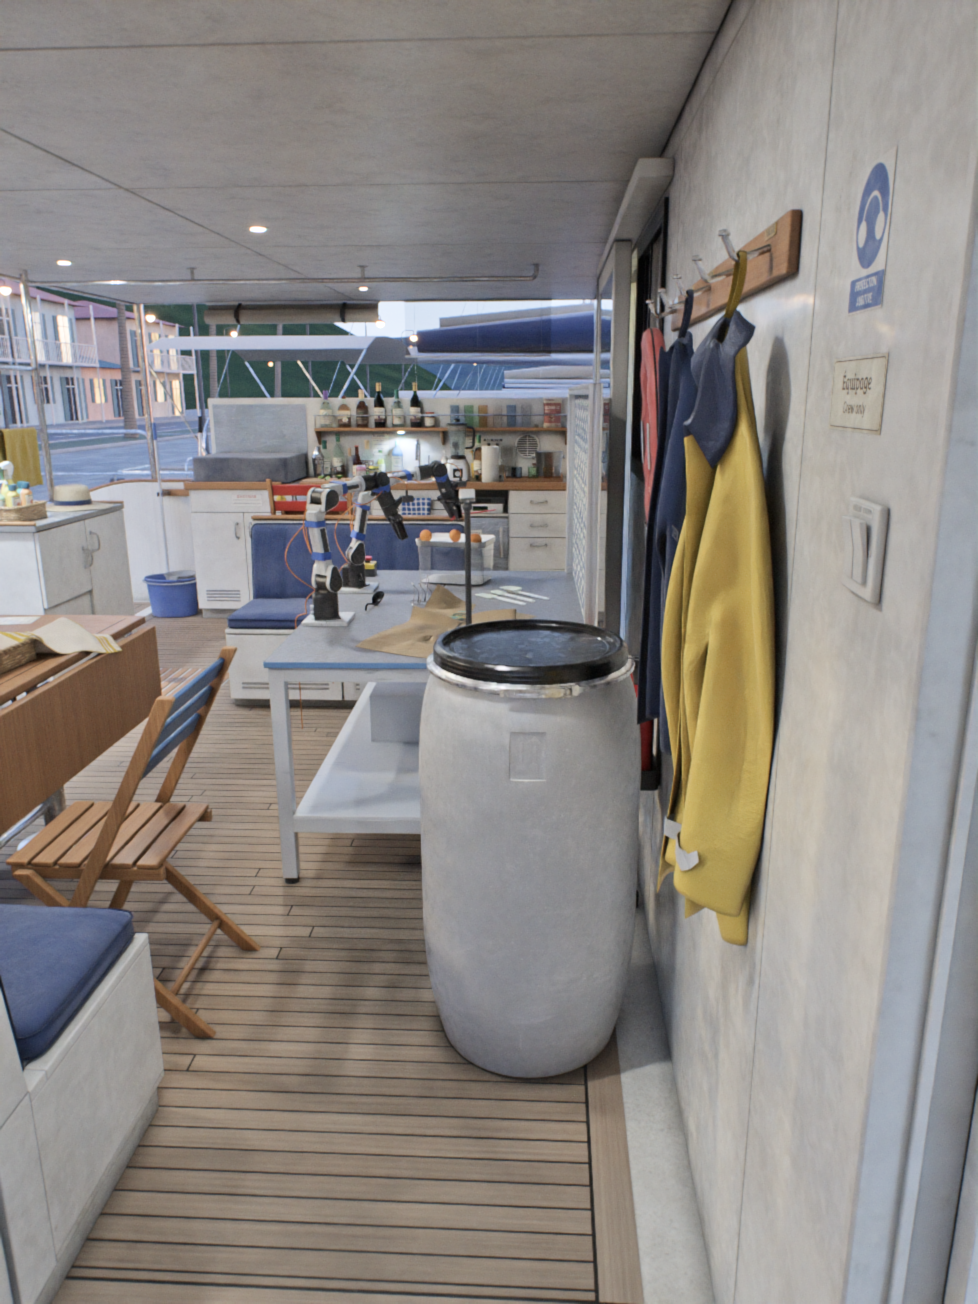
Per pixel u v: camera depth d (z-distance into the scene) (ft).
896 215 2.618
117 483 22.178
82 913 6.208
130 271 15.804
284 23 5.285
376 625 10.357
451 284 17.856
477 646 6.674
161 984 7.284
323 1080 6.858
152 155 8.178
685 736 4.452
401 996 7.812
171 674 16.816
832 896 3.136
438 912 6.720
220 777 12.305
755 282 4.178
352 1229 5.633
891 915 2.556
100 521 16.295
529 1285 5.275
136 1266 5.399
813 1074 3.335
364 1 4.994
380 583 12.661
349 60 5.874
